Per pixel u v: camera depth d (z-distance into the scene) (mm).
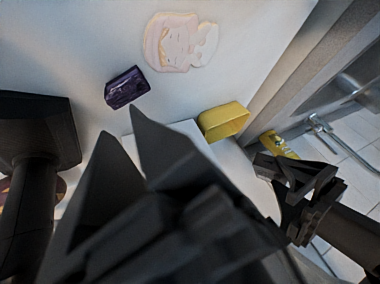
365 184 494
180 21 143
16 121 135
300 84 290
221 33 181
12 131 141
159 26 139
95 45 137
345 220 165
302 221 181
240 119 350
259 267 51
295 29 227
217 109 310
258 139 507
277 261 350
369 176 515
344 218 166
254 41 213
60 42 125
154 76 191
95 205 63
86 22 122
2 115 129
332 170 195
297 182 199
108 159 88
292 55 291
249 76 278
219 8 156
